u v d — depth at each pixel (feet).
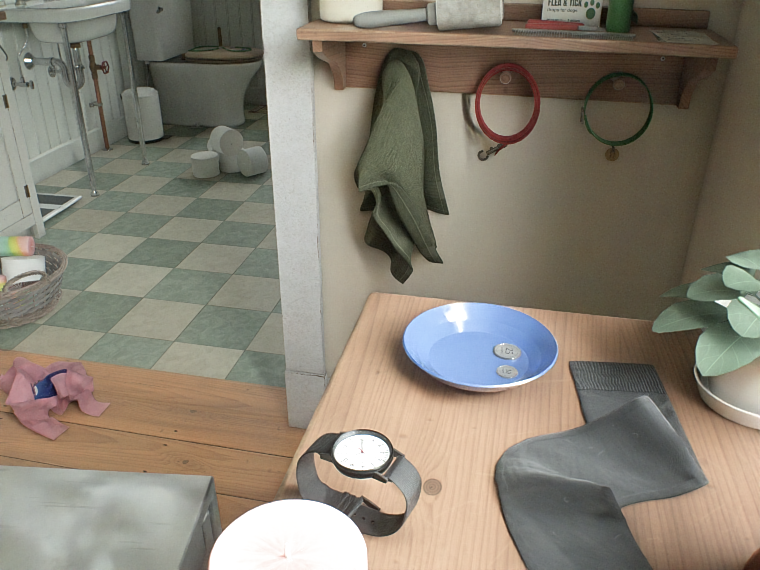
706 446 1.632
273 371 6.410
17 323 7.020
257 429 5.682
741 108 3.581
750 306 1.064
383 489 1.507
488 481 1.530
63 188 10.716
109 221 9.550
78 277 8.057
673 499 1.481
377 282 4.998
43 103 10.913
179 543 1.780
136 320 7.203
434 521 1.427
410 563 1.333
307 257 4.953
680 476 1.499
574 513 1.409
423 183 4.453
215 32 14.999
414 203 4.115
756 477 1.539
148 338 6.897
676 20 3.792
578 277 4.662
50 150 11.188
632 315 4.708
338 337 5.290
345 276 5.029
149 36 12.904
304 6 4.151
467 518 1.435
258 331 7.028
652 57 3.887
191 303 7.528
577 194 4.401
